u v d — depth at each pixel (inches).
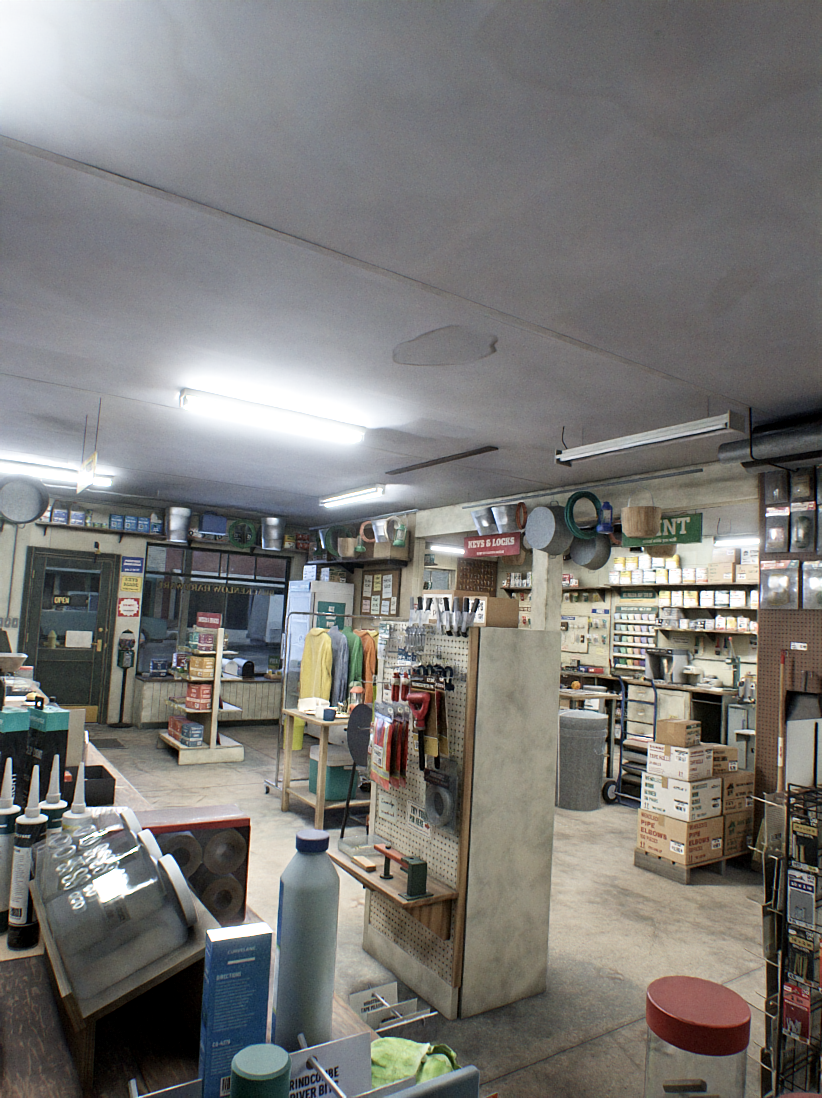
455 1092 17.60
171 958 35.64
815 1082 77.20
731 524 318.91
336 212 88.05
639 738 261.72
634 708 354.97
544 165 76.49
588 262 96.80
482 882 110.21
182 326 127.00
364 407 171.43
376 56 62.33
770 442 150.82
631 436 163.60
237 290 111.43
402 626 128.14
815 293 100.88
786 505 184.05
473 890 109.17
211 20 59.00
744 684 308.92
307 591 361.63
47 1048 35.69
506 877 112.92
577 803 235.92
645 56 60.38
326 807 198.44
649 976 123.05
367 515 356.07
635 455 203.21
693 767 176.12
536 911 116.14
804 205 80.16
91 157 78.74
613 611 405.05
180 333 130.35
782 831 75.96
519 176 78.72
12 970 43.16
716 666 347.25
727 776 182.95
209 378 155.54
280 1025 36.56
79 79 66.47
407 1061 28.08
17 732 70.33
